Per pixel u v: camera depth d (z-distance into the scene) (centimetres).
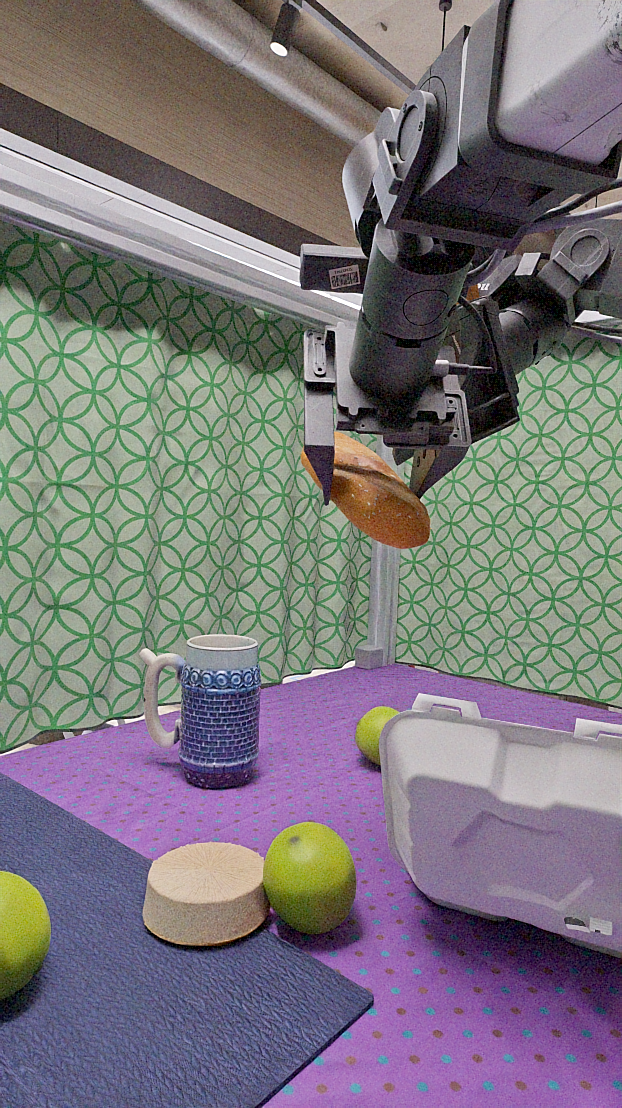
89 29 305.5
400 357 43.5
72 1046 38.3
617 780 39.4
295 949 46.9
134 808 67.5
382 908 52.6
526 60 27.6
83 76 304.9
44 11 291.1
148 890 48.8
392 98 399.6
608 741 40.2
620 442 107.9
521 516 117.6
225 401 103.4
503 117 28.6
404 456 58.7
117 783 73.2
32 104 289.9
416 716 45.1
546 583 115.4
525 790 41.2
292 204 401.1
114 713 93.5
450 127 31.5
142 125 327.2
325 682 117.4
